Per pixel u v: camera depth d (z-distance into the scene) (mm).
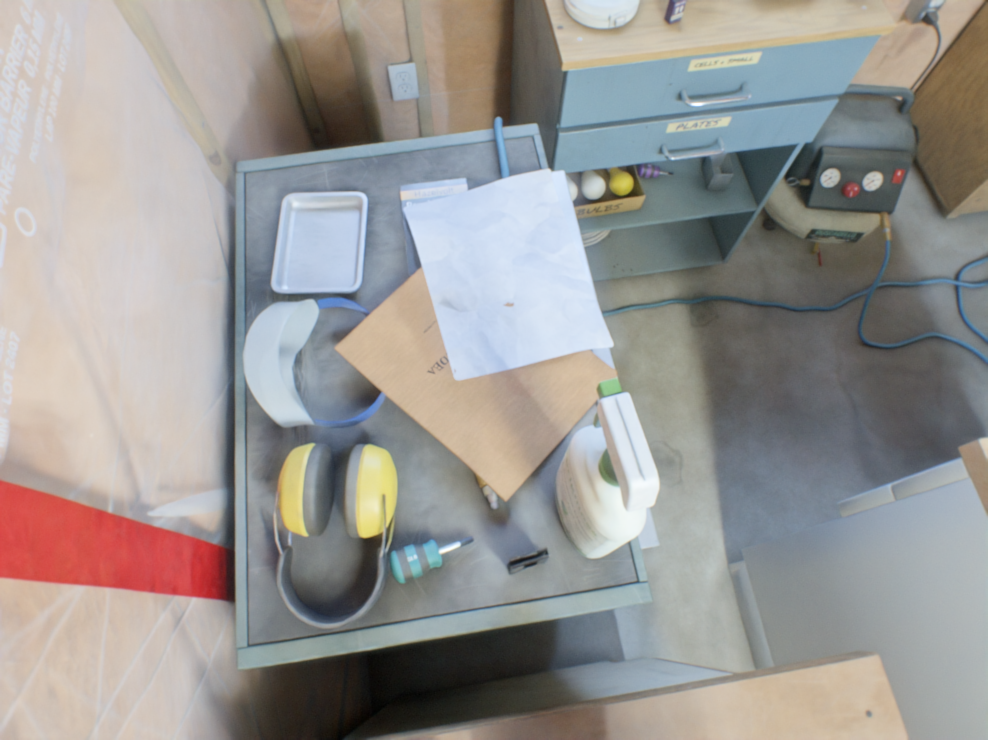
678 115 1243
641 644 1507
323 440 757
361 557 703
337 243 865
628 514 539
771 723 659
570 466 582
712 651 1499
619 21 1072
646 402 1748
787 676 676
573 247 861
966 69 1795
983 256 1925
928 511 848
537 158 926
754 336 1825
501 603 683
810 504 1634
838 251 1936
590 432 575
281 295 835
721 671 980
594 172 1604
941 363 1786
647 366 1791
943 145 1918
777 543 1295
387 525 687
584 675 1243
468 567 698
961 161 1861
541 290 808
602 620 1529
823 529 1115
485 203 864
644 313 1857
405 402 747
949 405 1736
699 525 1616
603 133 1244
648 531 752
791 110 1264
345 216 882
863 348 1807
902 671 944
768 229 1964
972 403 1738
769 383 1767
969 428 1710
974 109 1789
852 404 1740
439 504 725
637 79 1128
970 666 805
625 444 472
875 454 1684
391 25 1529
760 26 1093
